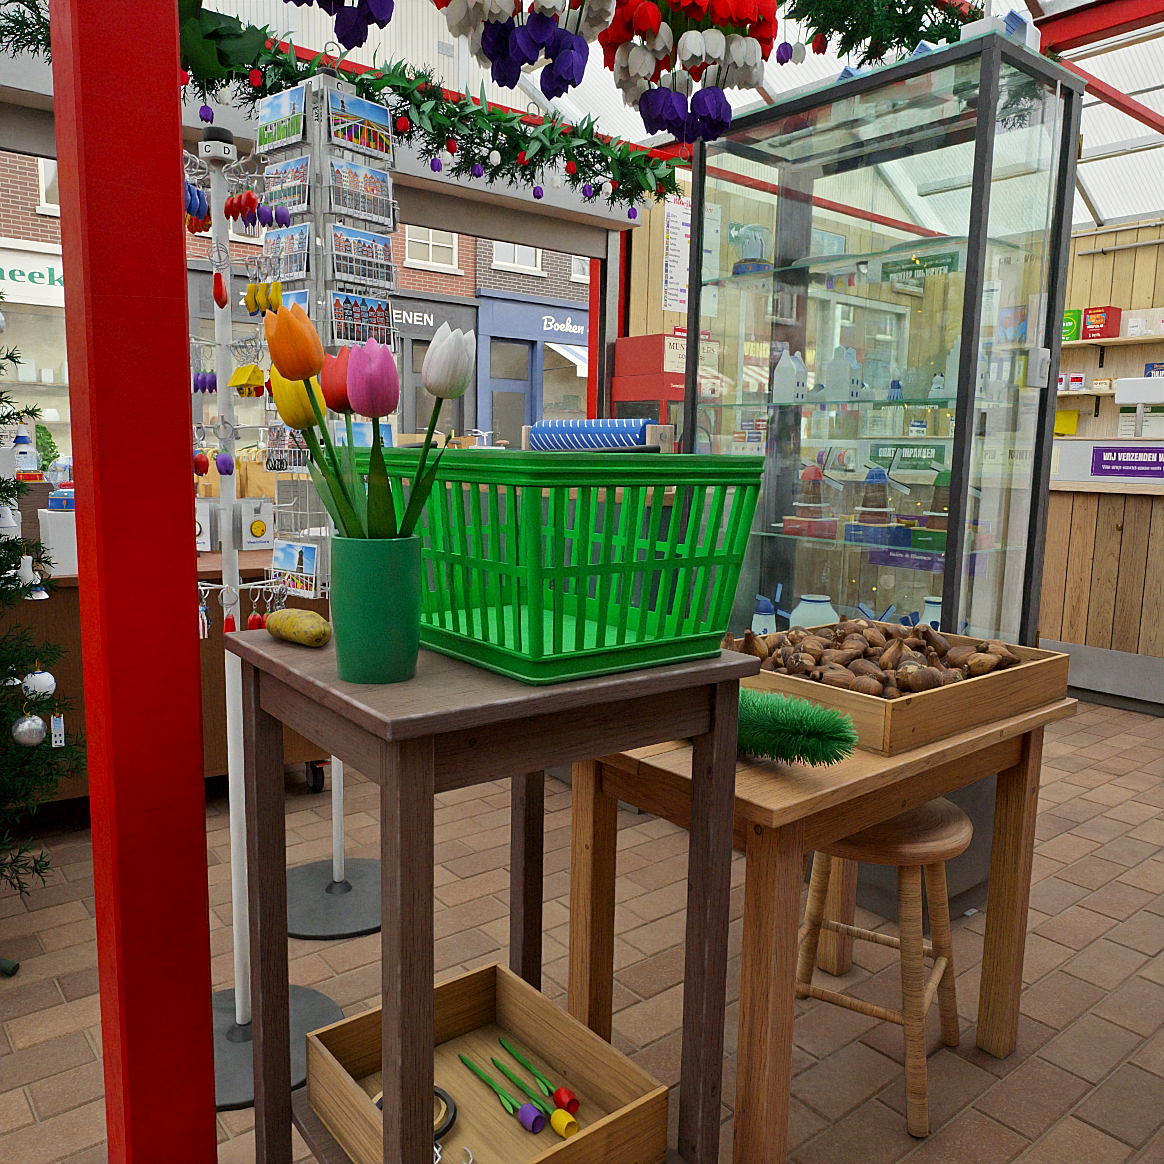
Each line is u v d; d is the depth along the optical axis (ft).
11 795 6.101
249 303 4.749
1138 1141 4.736
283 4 12.364
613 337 15.796
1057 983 6.148
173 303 3.280
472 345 2.685
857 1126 4.800
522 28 6.037
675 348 15.072
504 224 14.264
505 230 14.287
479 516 2.893
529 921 4.400
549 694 2.783
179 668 3.438
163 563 3.360
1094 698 13.230
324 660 3.131
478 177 12.065
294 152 6.520
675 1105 4.928
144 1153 3.567
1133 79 16.142
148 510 3.308
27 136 10.362
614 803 4.645
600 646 2.952
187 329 3.326
